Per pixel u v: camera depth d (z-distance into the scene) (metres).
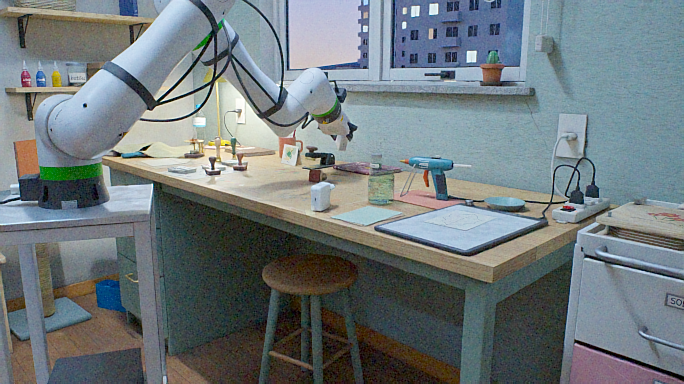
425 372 1.927
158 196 1.895
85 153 1.012
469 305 0.985
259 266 2.273
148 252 1.135
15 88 2.101
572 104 1.419
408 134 1.841
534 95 1.492
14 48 2.237
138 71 1.046
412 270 1.090
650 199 1.312
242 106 2.535
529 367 1.627
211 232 2.074
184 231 1.988
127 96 1.032
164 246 1.938
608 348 0.903
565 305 1.514
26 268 1.351
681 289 0.808
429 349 1.912
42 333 1.395
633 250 0.863
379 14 1.951
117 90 1.021
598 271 0.898
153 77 1.069
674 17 1.216
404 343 1.999
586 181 1.421
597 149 1.388
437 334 1.875
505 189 1.547
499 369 1.707
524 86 1.586
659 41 1.246
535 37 1.465
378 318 2.081
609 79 1.341
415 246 1.014
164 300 1.975
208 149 2.422
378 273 2.045
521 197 1.440
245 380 1.870
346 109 2.043
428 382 1.862
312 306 1.571
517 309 1.629
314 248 2.308
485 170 1.642
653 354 0.851
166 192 1.911
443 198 1.379
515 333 1.646
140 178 1.942
